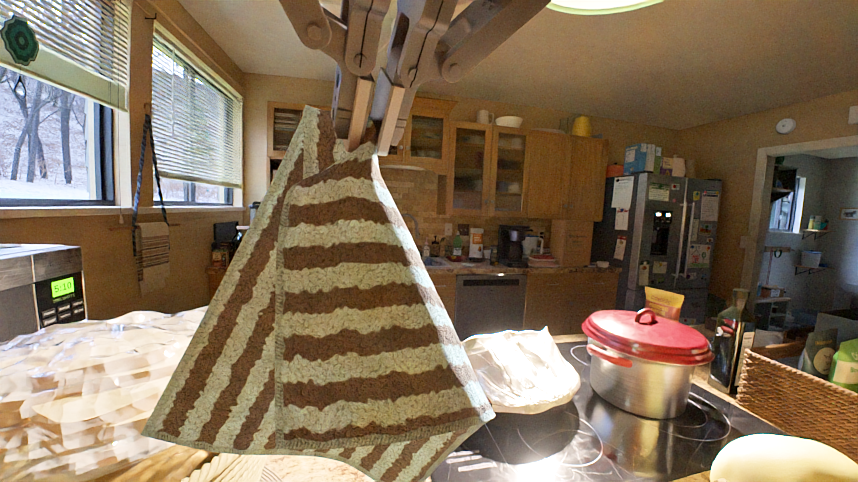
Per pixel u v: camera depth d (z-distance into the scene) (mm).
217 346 162
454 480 468
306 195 133
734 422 615
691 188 2557
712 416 636
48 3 819
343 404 122
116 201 1235
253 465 275
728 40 1629
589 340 929
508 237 2569
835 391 520
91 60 1003
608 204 2841
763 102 2420
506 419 582
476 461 508
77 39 939
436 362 136
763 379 636
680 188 2529
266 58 2143
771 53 1702
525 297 2492
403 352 131
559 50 1904
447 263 2475
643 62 1971
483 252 2995
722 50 1735
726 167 2904
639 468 497
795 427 577
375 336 129
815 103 2230
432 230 2868
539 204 2715
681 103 2614
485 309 2415
